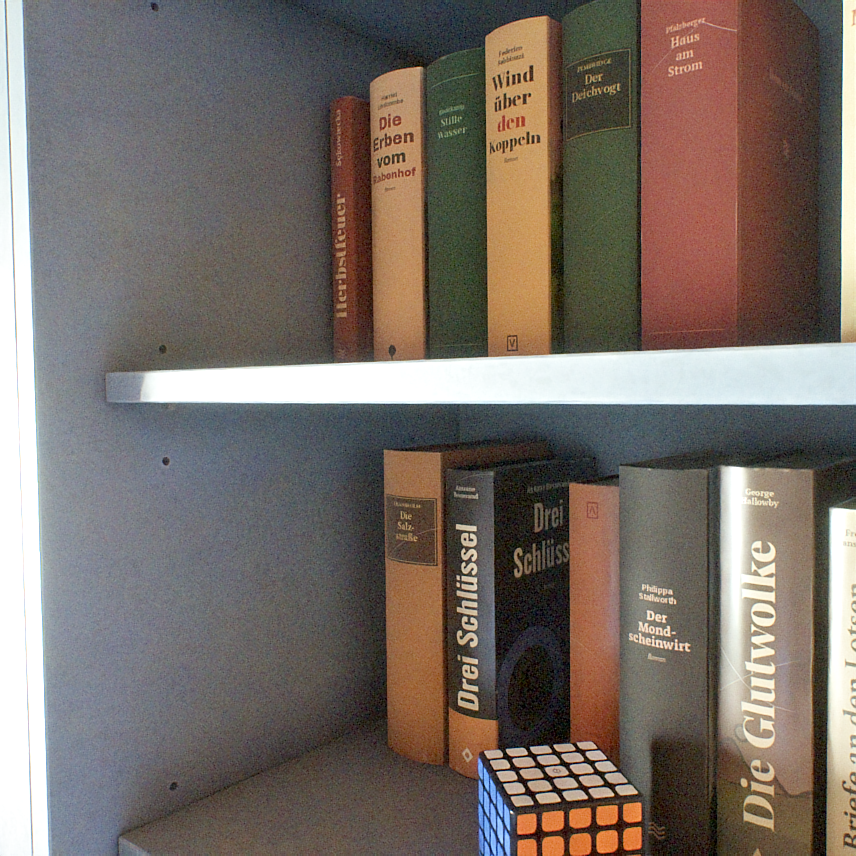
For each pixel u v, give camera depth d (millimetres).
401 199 546
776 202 451
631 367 259
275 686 552
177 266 490
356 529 607
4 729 500
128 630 470
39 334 429
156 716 484
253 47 529
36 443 429
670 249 428
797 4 519
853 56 375
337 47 585
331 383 344
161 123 480
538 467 551
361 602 612
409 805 496
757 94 426
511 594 529
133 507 471
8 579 489
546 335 476
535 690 553
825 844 417
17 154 430
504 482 522
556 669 572
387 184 552
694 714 425
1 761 504
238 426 525
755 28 423
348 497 600
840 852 395
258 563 539
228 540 521
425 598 546
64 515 440
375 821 478
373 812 488
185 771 500
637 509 438
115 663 464
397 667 562
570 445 632
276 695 552
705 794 425
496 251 492
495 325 495
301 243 562
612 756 470
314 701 578
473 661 523
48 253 432
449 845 452
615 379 263
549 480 561
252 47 529
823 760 412
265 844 455
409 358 549
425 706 549
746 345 420
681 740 428
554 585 569
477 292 513
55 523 437
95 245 451
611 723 470
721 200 412
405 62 639
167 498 487
